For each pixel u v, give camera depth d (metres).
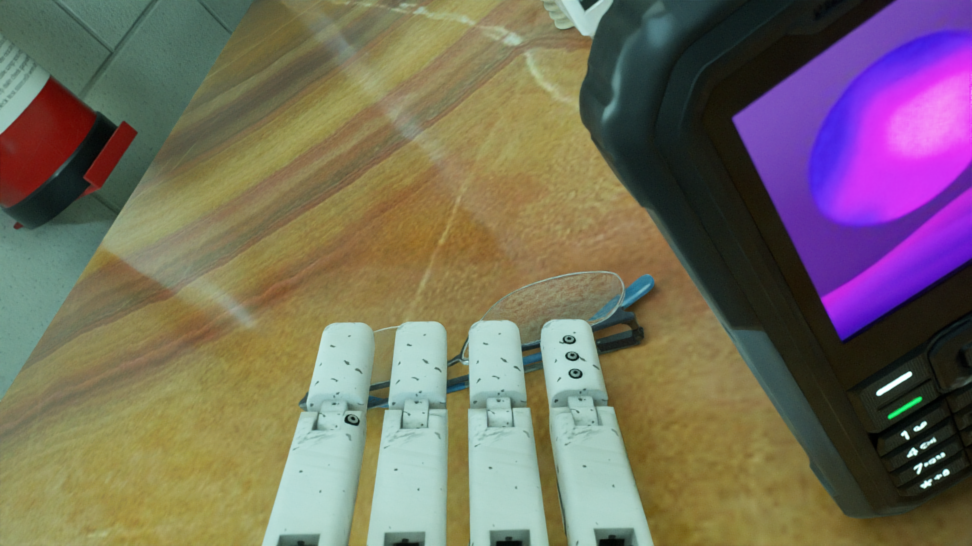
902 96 0.092
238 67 0.648
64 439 0.401
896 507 0.148
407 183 0.359
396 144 0.391
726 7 0.078
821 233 0.102
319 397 0.182
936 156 0.099
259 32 0.678
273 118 0.521
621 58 0.081
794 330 0.109
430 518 0.147
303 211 0.405
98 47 1.043
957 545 0.149
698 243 0.097
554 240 0.273
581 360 0.191
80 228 0.962
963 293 0.114
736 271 0.100
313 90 0.509
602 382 0.186
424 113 0.394
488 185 0.319
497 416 0.177
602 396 0.184
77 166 0.800
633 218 0.256
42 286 0.907
